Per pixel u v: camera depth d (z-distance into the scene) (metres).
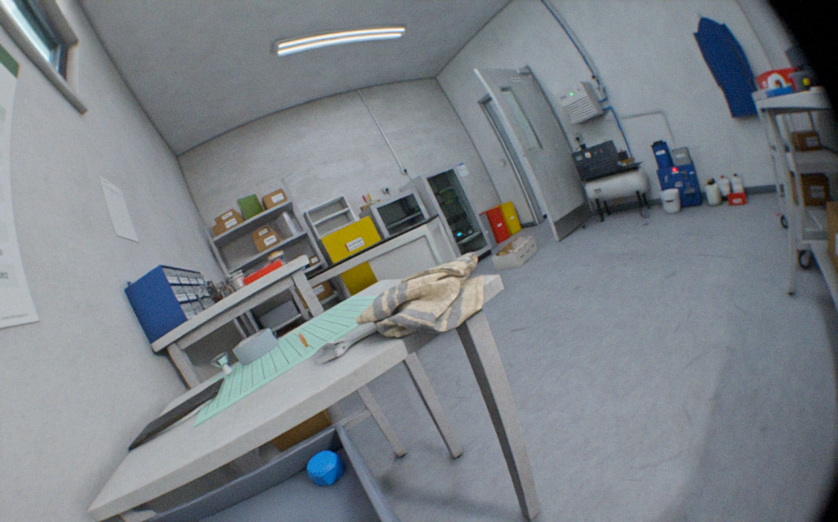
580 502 0.515
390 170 3.581
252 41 1.602
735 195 0.965
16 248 0.241
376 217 3.033
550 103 2.504
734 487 0.180
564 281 1.779
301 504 0.238
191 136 2.467
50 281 0.348
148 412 0.554
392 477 0.986
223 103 2.262
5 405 0.142
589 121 2.217
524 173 3.689
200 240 2.348
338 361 0.376
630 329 0.974
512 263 2.592
